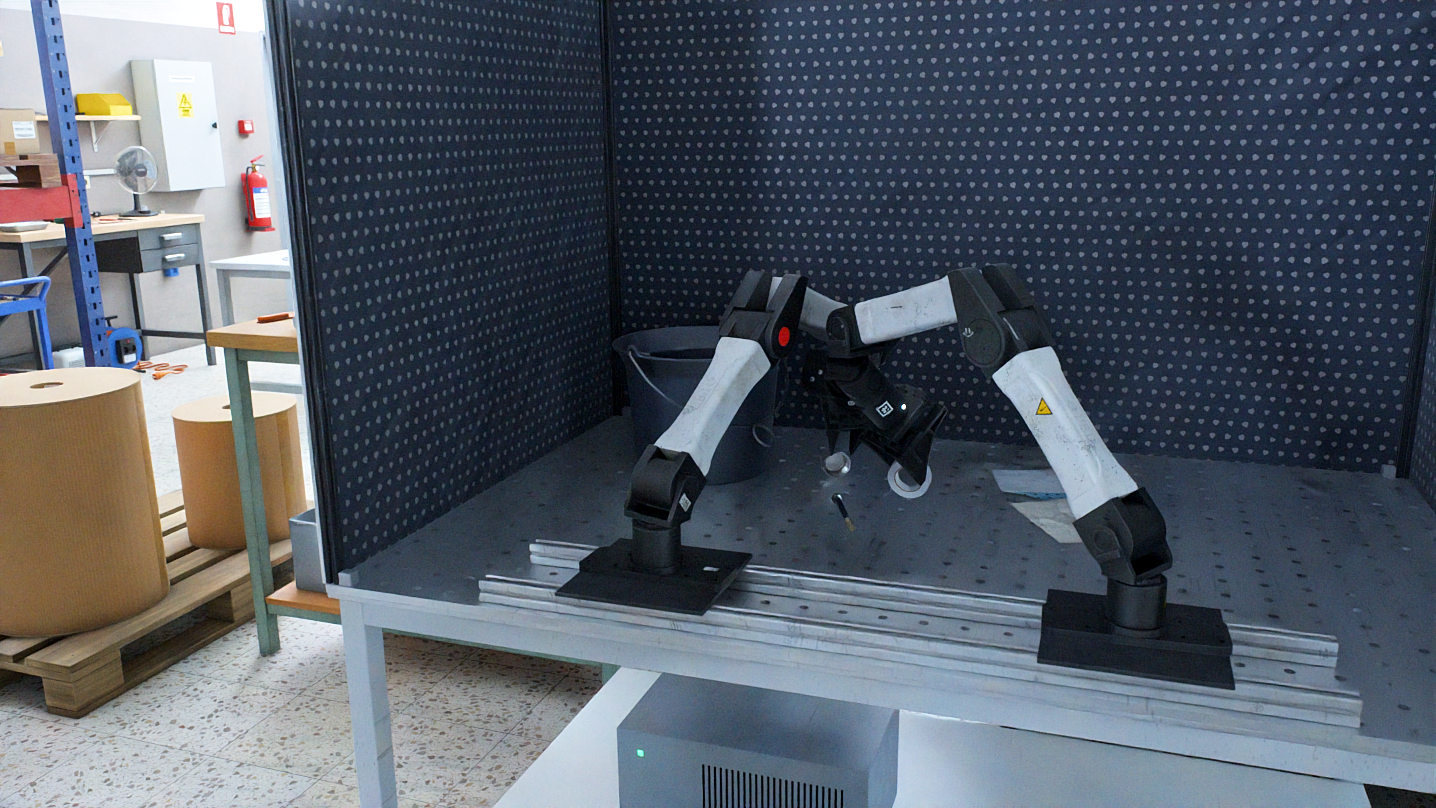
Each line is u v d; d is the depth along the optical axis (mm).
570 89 2092
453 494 1807
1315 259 1887
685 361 1819
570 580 1432
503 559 1600
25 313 6226
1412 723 1141
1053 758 2106
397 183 1611
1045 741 2164
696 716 1891
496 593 1453
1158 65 1898
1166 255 1962
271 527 3475
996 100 1996
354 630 1538
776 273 2204
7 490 2769
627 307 2328
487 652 3064
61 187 5072
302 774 2498
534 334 2026
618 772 1880
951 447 2117
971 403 2136
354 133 1514
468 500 1852
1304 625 1363
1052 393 1284
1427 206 1816
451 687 2876
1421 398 1858
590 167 2193
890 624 1379
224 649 3100
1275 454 1979
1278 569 1531
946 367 2136
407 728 2683
